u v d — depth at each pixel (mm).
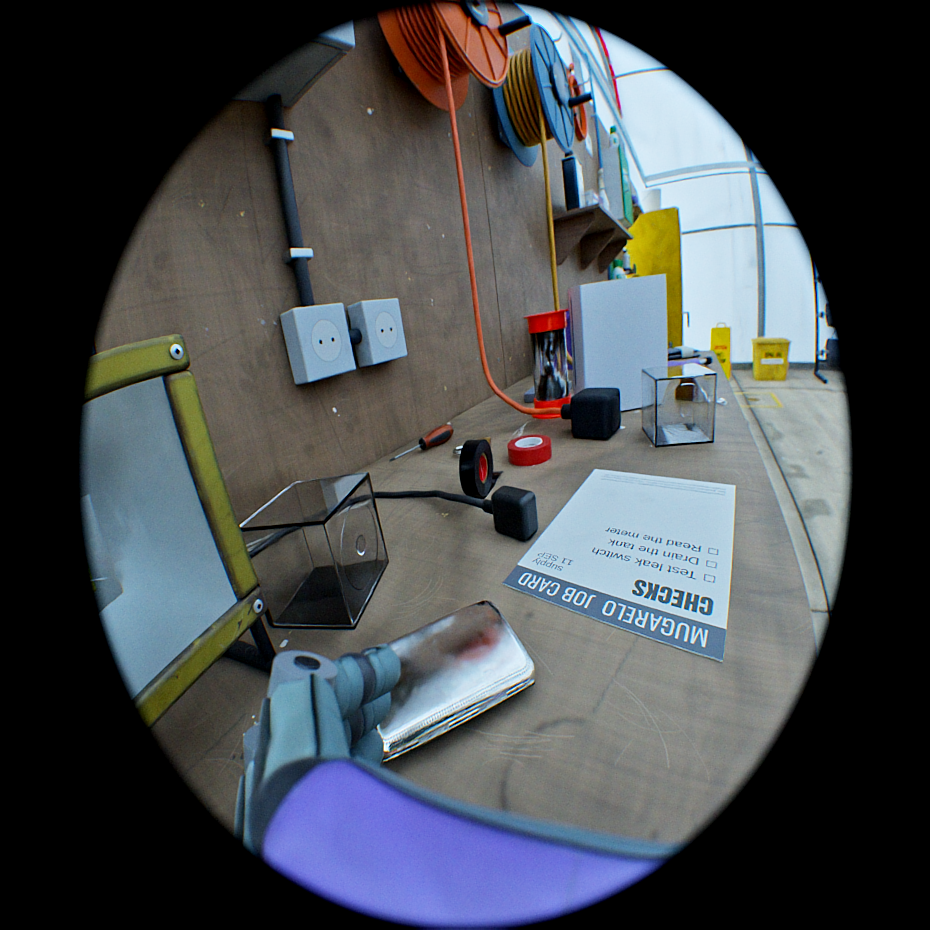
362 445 581
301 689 60
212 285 373
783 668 149
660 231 2681
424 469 516
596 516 316
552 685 180
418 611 250
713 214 4323
